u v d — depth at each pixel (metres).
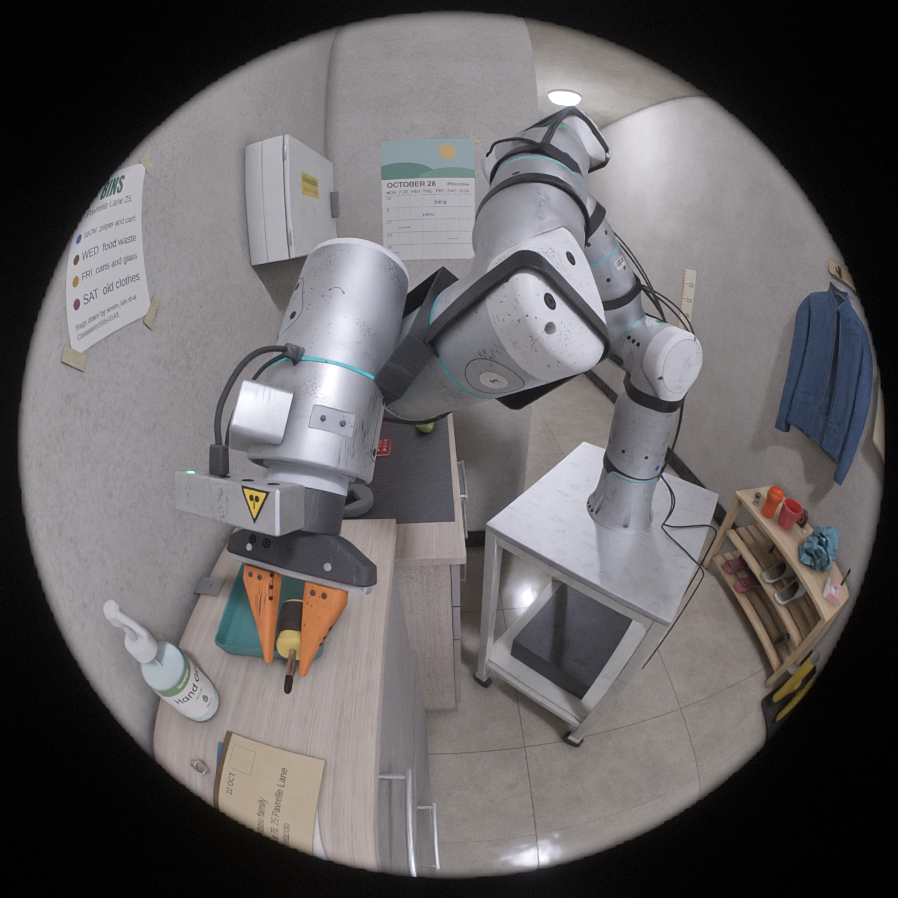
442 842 0.647
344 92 0.826
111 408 0.285
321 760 0.247
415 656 0.879
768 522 1.156
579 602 1.128
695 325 1.944
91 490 0.249
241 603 0.402
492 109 0.894
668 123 1.540
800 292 1.038
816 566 0.873
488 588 0.878
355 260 0.267
